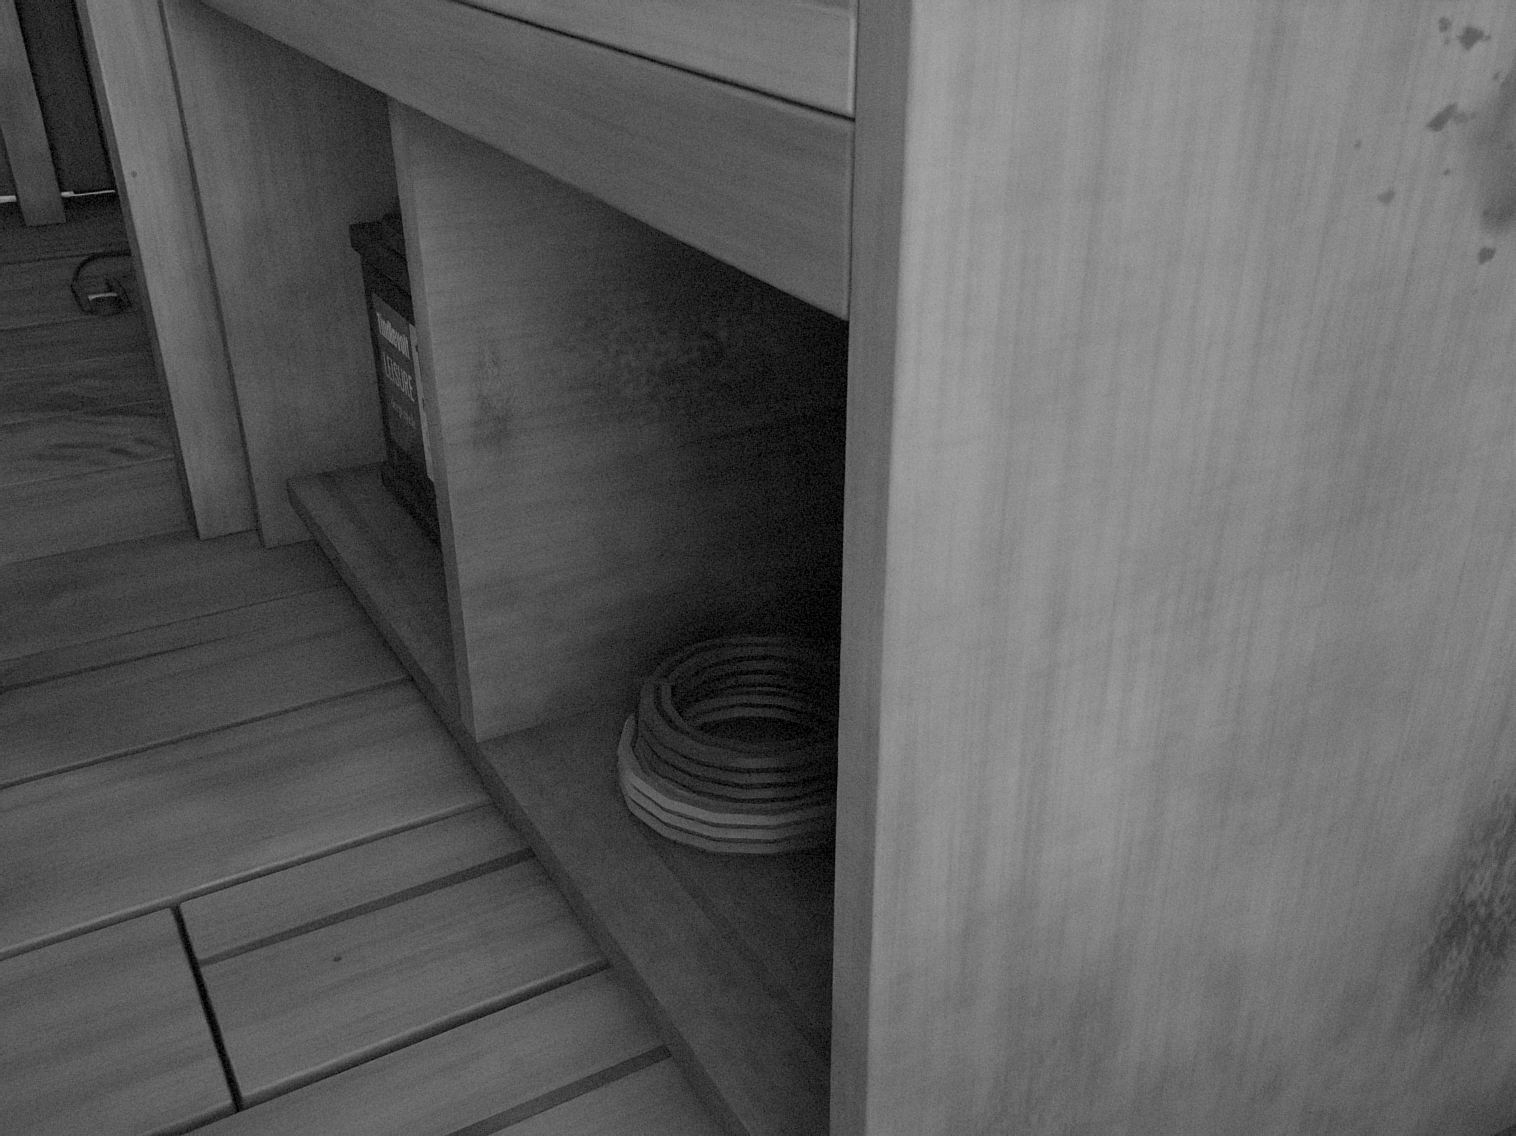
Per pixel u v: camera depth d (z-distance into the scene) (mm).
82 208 1856
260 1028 605
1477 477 380
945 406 283
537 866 695
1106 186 281
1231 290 309
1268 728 380
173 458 1148
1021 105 264
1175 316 304
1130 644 340
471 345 618
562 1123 561
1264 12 283
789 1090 510
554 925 658
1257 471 337
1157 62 275
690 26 313
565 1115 564
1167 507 327
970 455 291
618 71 349
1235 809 388
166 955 645
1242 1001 429
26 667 862
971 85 257
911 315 270
